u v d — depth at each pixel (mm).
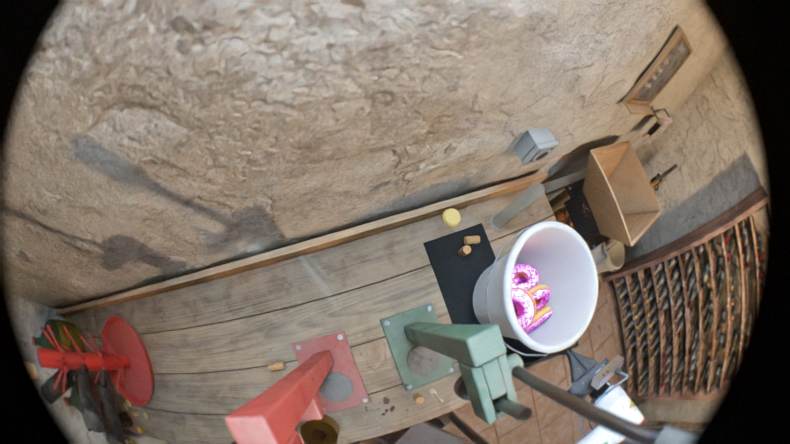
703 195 696
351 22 213
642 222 691
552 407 1307
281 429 175
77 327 482
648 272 1284
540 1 210
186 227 457
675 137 876
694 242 702
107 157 198
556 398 185
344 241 761
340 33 222
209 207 435
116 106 157
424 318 718
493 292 585
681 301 823
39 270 195
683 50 215
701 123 569
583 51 307
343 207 650
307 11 187
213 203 430
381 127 405
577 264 569
